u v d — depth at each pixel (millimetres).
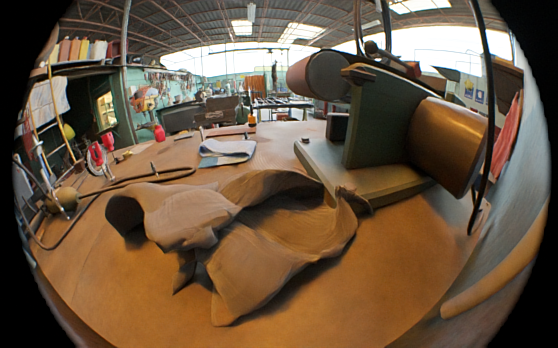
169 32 3864
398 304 68
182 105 2986
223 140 397
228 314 71
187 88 4203
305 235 139
